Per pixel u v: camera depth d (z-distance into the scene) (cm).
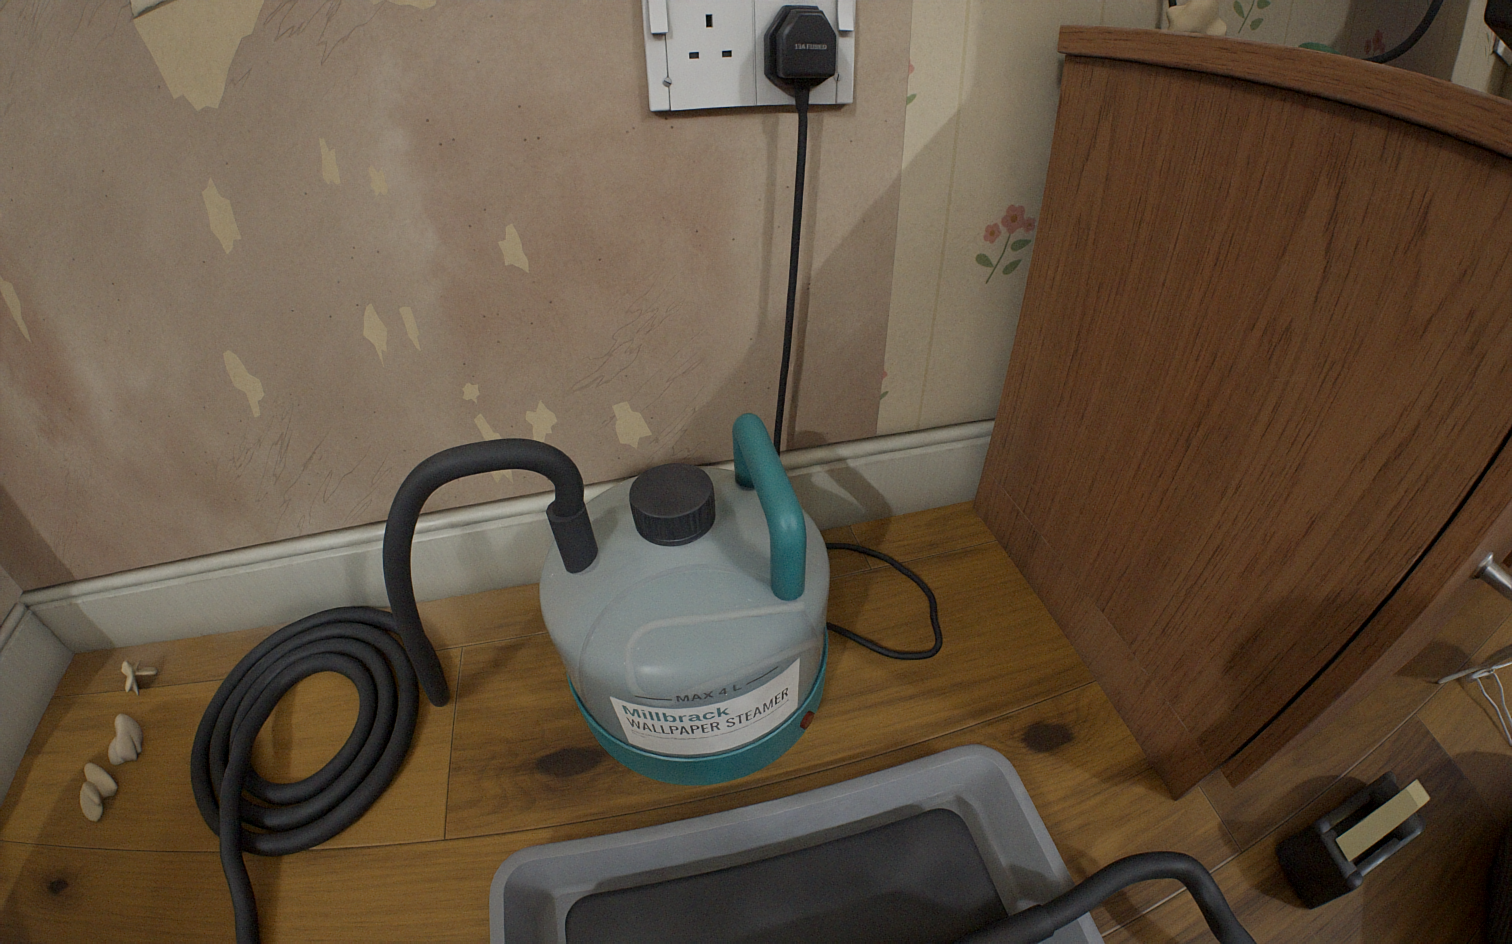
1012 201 45.7
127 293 30.3
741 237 42.9
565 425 49.1
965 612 53.4
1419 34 17.8
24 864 26.1
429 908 32.7
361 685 44.8
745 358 49.6
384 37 27.6
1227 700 32.3
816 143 39.5
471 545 52.1
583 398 48.0
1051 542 51.0
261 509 45.1
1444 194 15.1
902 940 30.0
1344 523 23.5
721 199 40.7
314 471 44.7
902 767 38.1
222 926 28.4
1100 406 41.9
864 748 43.3
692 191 39.8
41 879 25.9
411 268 37.5
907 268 47.7
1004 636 51.0
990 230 47.1
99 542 40.8
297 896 31.6
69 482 36.2
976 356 55.4
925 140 41.0
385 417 43.9
